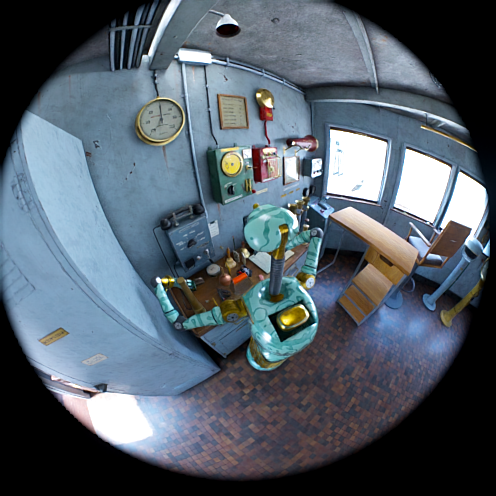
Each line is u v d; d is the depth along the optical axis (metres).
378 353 0.794
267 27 0.221
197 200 0.863
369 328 1.087
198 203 0.808
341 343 1.076
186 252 0.808
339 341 1.104
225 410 0.678
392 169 1.178
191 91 0.525
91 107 0.258
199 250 0.864
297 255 1.114
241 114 0.776
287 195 1.464
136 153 0.523
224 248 1.167
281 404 0.691
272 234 0.369
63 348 0.132
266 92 0.723
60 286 0.146
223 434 0.455
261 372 1.011
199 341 1.336
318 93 0.918
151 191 0.657
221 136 0.777
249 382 0.929
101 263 0.308
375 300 0.978
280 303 0.494
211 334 0.768
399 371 0.486
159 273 0.857
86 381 0.175
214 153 0.711
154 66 0.312
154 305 0.692
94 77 0.178
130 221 0.632
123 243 0.637
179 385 0.690
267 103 0.776
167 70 0.379
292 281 0.574
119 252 0.546
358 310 1.287
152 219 0.717
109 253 0.410
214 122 0.705
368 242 1.008
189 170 0.751
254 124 0.876
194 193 0.831
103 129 0.355
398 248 0.843
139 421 0.396
